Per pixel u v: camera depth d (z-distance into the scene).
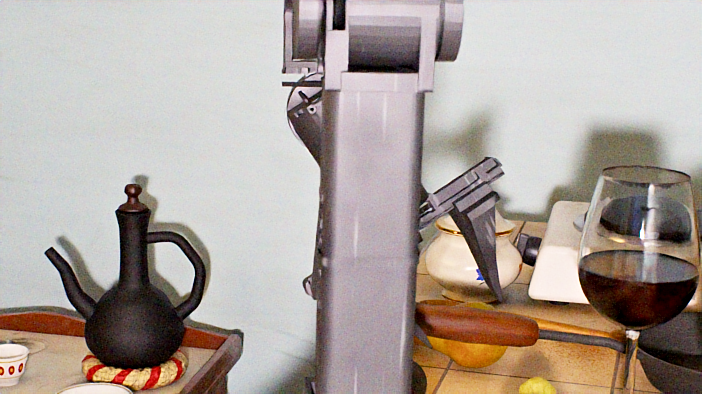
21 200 2.251
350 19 0.668
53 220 2.244
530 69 1.982
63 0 2.150
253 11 2.072
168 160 2.166
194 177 2.161
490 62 1.995
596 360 1.247
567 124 1.987
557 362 1.239
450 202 0.971
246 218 2.153
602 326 1.347
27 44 2.184
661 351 1.245
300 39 0.675
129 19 2.128
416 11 0.670
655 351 1.239
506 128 2.011
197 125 2.139
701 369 1.225
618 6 1.929
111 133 2.181
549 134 1.997
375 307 0.718
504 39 1.982
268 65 2.086
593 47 1.952
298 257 2.145
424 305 1.102
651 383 1.179
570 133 1.988
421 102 0.691
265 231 2.150
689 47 1.917
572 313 1.387
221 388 2.037
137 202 1.872
